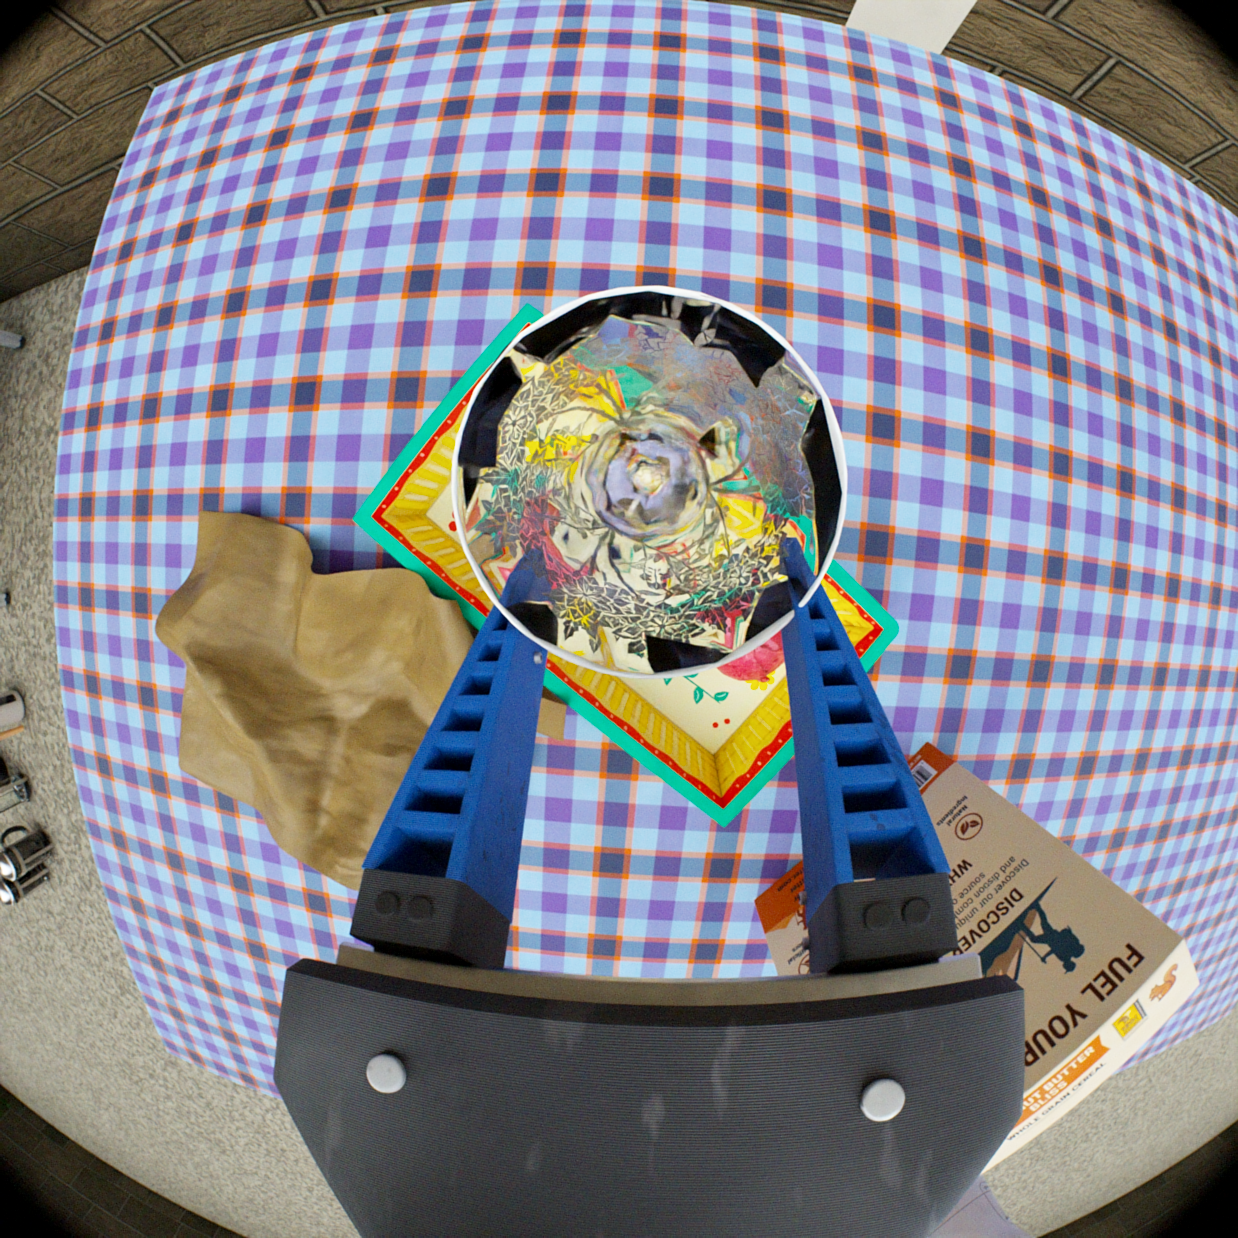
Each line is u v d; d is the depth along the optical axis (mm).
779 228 404
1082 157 373
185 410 432
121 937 516
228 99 383
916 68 370
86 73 409
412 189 404
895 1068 54
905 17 464
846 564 439
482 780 101
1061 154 375
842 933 75
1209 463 413
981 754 458
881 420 424
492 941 97
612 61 382
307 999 69
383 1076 59
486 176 402
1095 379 410
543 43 379
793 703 125
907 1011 59
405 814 97
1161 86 352
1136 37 294
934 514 432
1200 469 415
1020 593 439
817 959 87
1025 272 399
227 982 514
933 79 371
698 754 445
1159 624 438
